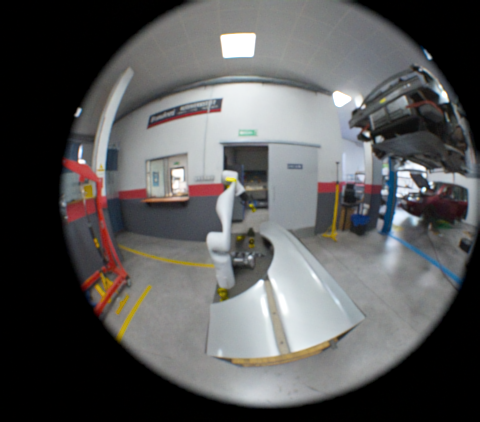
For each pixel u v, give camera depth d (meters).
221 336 0.215
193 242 2.313
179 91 1.739
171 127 1.902
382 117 0.734
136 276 0.809
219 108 2.057
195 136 2.070
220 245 0.481
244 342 0.196
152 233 2.124
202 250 2.066
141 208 1.983
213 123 2.099
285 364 0.294
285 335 0.218
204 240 2.410
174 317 0.568
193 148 2.103
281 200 2.526
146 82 0.918
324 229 2.890
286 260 0.607
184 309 0.736
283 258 0.622
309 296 0.368
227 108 2.093
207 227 2.385
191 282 1.201
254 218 4.198
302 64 1.568
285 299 0.371
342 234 2.699
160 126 1.820
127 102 1.011
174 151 2.020
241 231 3.113
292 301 0.357
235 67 1.644
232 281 0.542
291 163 2.452
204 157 2.154
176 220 2.231
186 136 2.026
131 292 0.495
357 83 1.690
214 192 2.318
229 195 0.651
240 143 2.269
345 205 2.790
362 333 0.397
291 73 1.923
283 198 2.527
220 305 0.356
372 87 1.574
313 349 0.274
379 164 2.432
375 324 0.417
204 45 0.779
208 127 2.093
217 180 2.296
